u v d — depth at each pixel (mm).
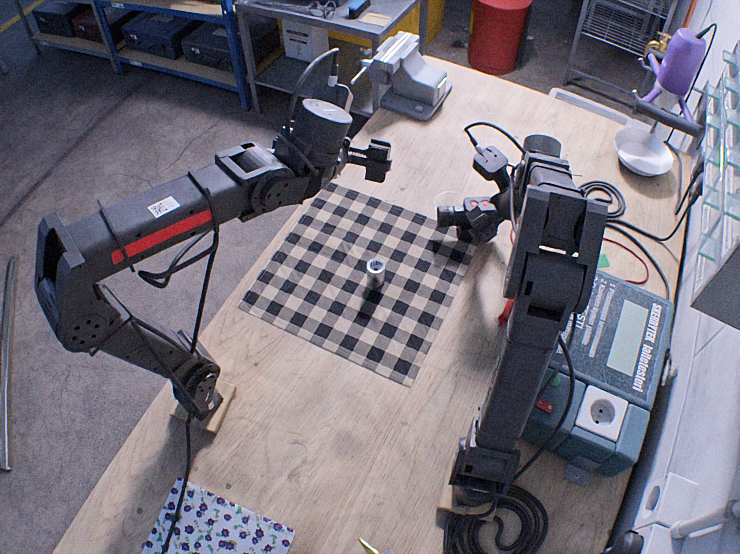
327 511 745
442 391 848
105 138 2550
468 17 3134
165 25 2609
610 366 756
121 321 547
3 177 2437
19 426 1696
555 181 594
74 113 2696
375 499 754
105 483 757
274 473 777
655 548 504
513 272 522
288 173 588
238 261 2099
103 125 2613
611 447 687
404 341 897
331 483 769
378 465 783
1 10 3702
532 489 755
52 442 1671
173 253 2126
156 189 524
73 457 1645
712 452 545
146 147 2492
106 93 2780
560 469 770
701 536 470
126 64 2941
